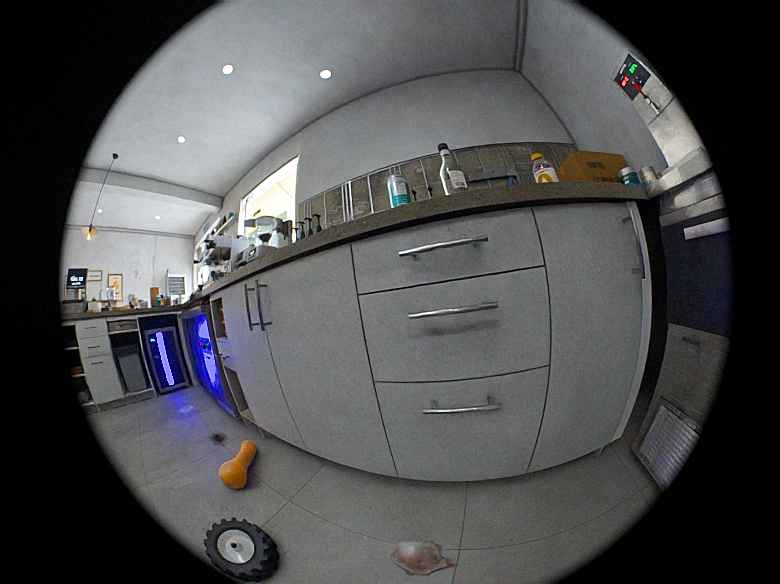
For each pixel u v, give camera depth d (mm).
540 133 865
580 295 282
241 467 345
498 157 1006
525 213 317
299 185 1515
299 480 427
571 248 286
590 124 496
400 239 400
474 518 234
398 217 379
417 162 1183
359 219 406
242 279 610
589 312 273
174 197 1254
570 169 612
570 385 282
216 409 803
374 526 252
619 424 194
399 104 1194
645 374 340
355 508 327
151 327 927
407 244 395
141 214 1041
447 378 375
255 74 600
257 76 633
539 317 315
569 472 238
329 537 186
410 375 400
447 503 323
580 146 722
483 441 345
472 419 356
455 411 327
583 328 278
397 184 475
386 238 409
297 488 380
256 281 502
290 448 622
